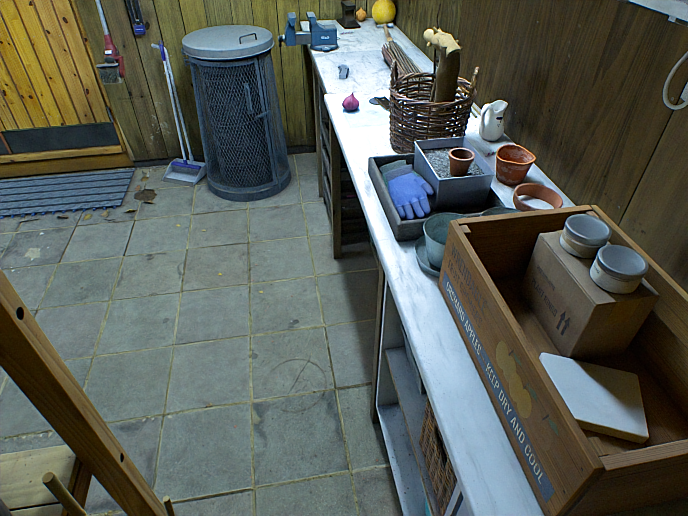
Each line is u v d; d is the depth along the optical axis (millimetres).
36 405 635
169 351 2071
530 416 677
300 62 3060
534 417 665
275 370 1993
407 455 1514
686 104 841
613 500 621
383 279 1279
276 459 1692
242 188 2936
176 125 3046
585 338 817
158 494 1595
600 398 781
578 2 1181
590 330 803
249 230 2764
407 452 1522
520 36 1470
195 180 3159
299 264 2524
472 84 1367
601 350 855
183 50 2527
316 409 1849
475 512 678
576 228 840
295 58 3037
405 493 1421
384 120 1724
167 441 1745
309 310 2263
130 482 821
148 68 2917
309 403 1870
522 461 719
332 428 1786
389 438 1560
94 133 3152
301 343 2107
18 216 2880
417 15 2410
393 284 1051
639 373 845
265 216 2872
